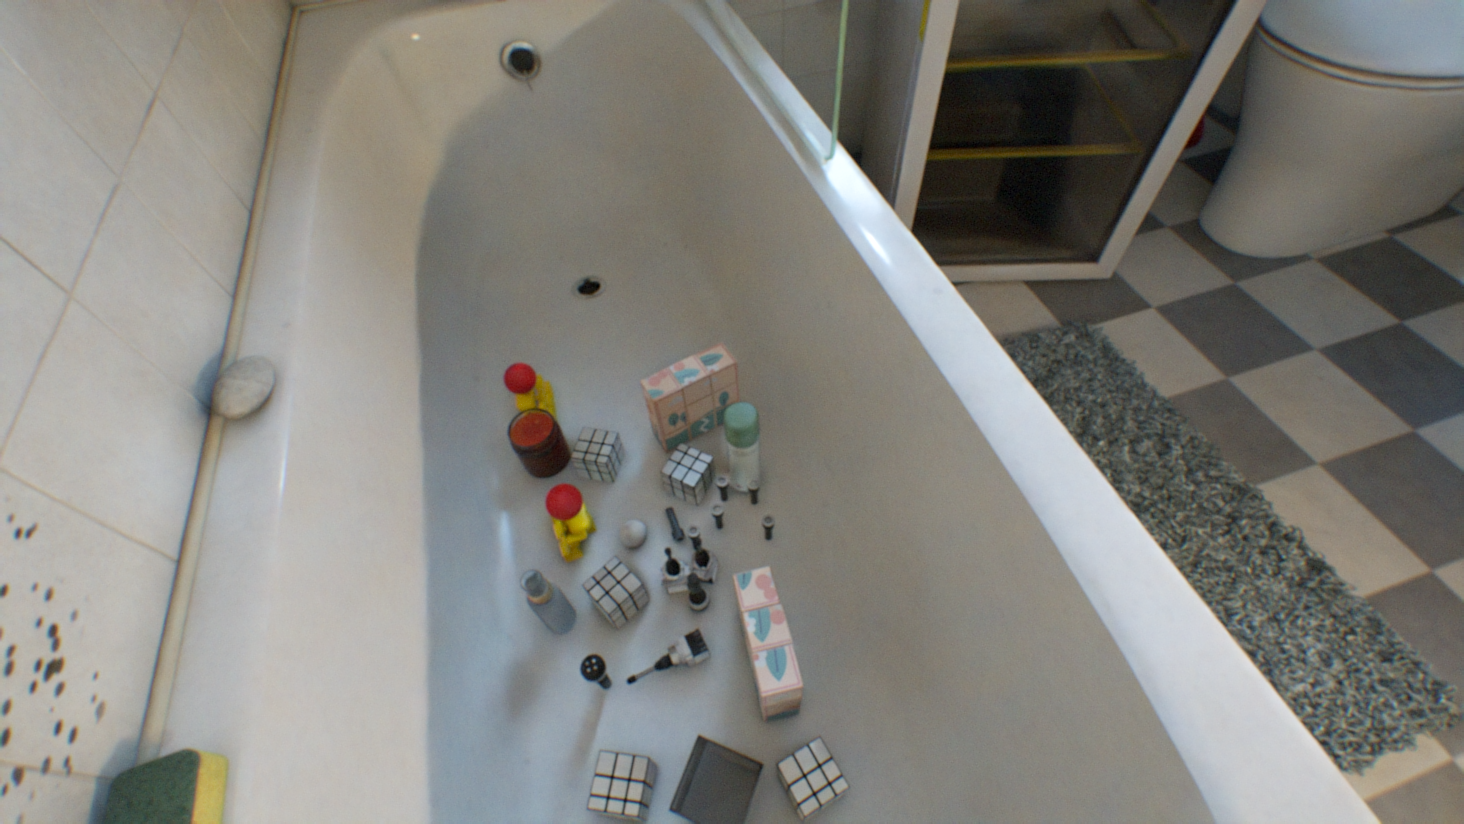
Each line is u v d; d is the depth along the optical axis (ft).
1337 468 3.595
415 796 1.873
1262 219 4.384
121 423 1.558
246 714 1.403
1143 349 4.166
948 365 1.872
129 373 1.630
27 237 1.451
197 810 1.231
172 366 1.791
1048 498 1.603
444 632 2.392
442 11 3.569
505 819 2.256
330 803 1.525
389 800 1.751
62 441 1.388
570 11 3.727
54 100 1.652
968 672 2.120
